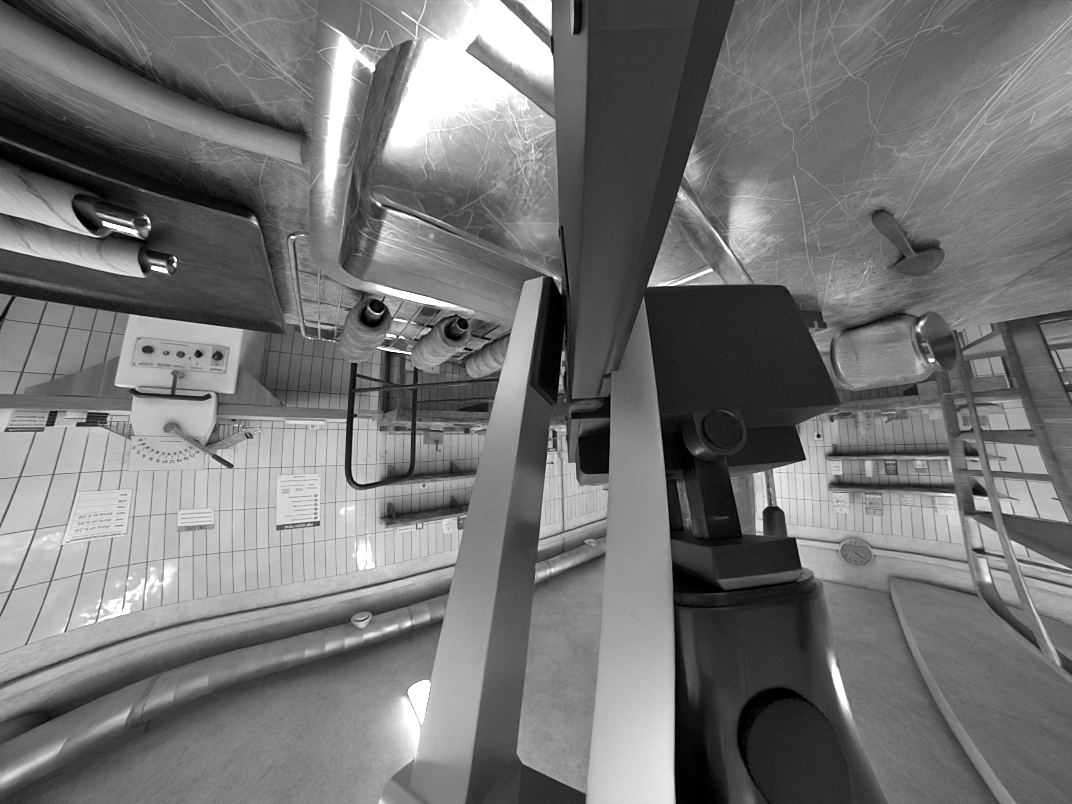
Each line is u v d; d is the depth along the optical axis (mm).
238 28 83
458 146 141
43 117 107
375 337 278
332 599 1962
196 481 1572
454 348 321
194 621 1438
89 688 1192
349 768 1068
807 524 2739
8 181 116
